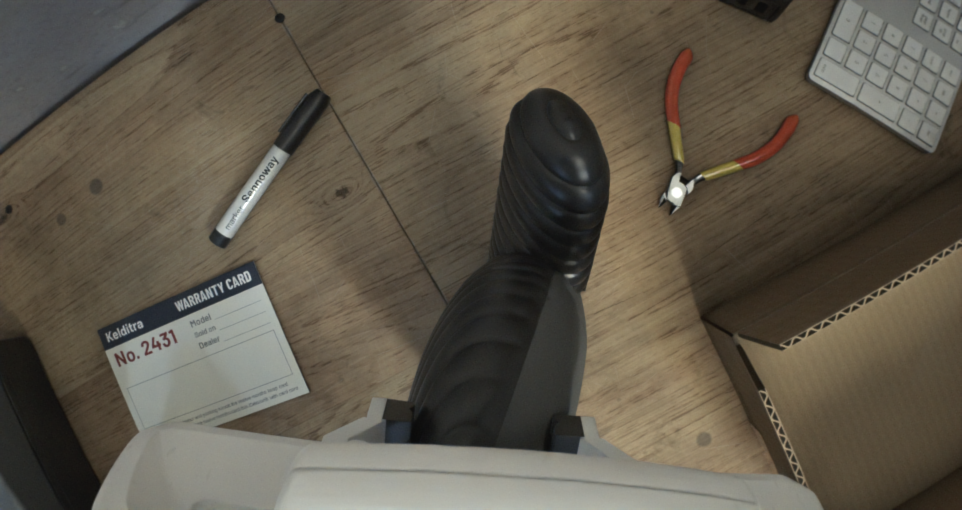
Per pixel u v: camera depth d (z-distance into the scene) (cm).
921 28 50.9
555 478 9.6
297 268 59.5
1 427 54.0
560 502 9.2
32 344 63.4
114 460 62.6
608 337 56.4
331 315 59.3
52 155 62.4
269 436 22.5
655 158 55.5
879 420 53.1
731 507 9.4
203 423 60.9
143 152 61.1
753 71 54.1
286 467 21.0
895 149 52.7
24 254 63.2
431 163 57.8
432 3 57.3
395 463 9.8
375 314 58.8
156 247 61.2
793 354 54.0
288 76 59.1
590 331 56.6
